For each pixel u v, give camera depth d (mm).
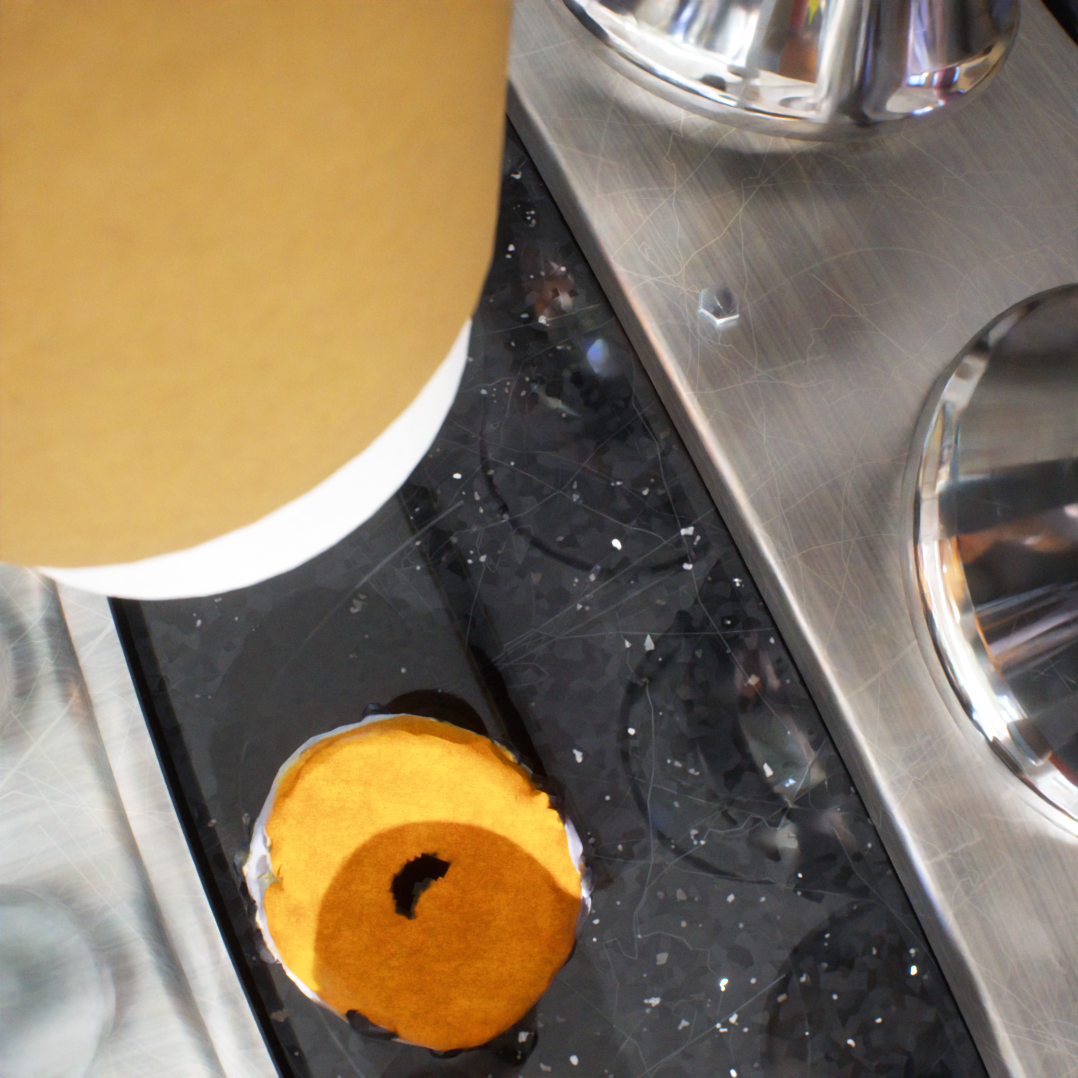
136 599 286
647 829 277
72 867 261
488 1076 258
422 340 59
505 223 323
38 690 273
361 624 288
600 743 283
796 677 291
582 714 285
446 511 298
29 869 260
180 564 67
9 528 52
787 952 270
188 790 273
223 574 71
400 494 298
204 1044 248
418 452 76
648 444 306
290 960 233
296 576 290
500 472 301
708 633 293
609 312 317
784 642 293
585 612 292
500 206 325
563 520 299
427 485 299
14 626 277
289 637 286
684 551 298
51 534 54
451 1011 230
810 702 289
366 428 61
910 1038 265
